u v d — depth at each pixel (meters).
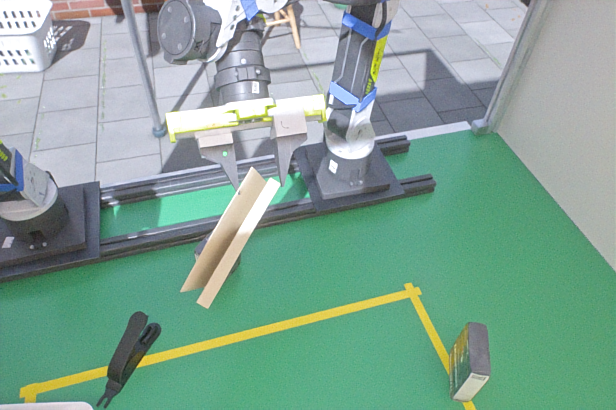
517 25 3.352
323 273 0.842
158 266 0.835
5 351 0.720
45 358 0.716
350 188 0.916
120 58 2.824
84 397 0.681
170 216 0.912
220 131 0.537
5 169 0.631
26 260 0.784
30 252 0.782
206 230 0.858
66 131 2.364
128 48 2.902
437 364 0.740
